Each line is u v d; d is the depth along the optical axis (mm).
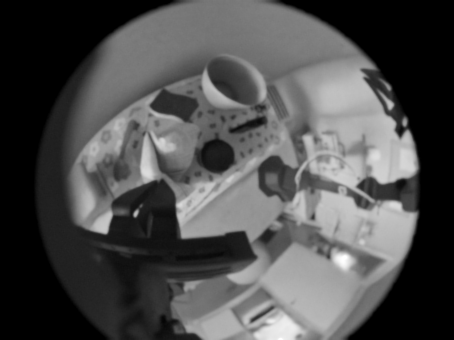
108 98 124
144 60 100
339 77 253
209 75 216
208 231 458
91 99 76
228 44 160
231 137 325
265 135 377
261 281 2082
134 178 232
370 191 152
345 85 261
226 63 194
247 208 524
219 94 187
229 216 489
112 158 195
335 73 254
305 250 2066
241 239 76
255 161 378
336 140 499
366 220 564
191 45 125
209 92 199
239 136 335
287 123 902
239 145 340
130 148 213
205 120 283
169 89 220
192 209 312
